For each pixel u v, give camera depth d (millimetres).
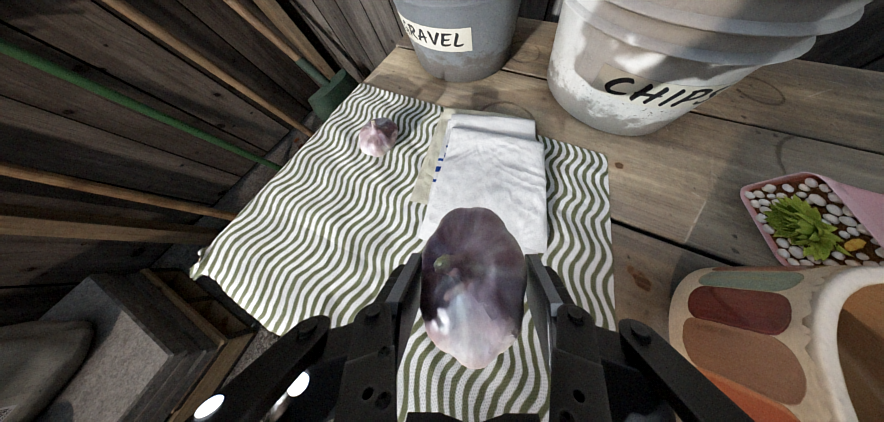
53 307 608
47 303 637
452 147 291
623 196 258
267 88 1051
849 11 141
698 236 229
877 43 391
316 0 889
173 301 693
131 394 500
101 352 547
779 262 212
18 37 523
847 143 289
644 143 302
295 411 56
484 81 396
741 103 339
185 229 811
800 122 313
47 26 551
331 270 222
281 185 281
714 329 143
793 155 281
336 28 992
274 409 56
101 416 481
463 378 173
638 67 212
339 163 300
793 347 106
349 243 237
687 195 256
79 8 584
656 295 201
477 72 375
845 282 112
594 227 238
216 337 636
